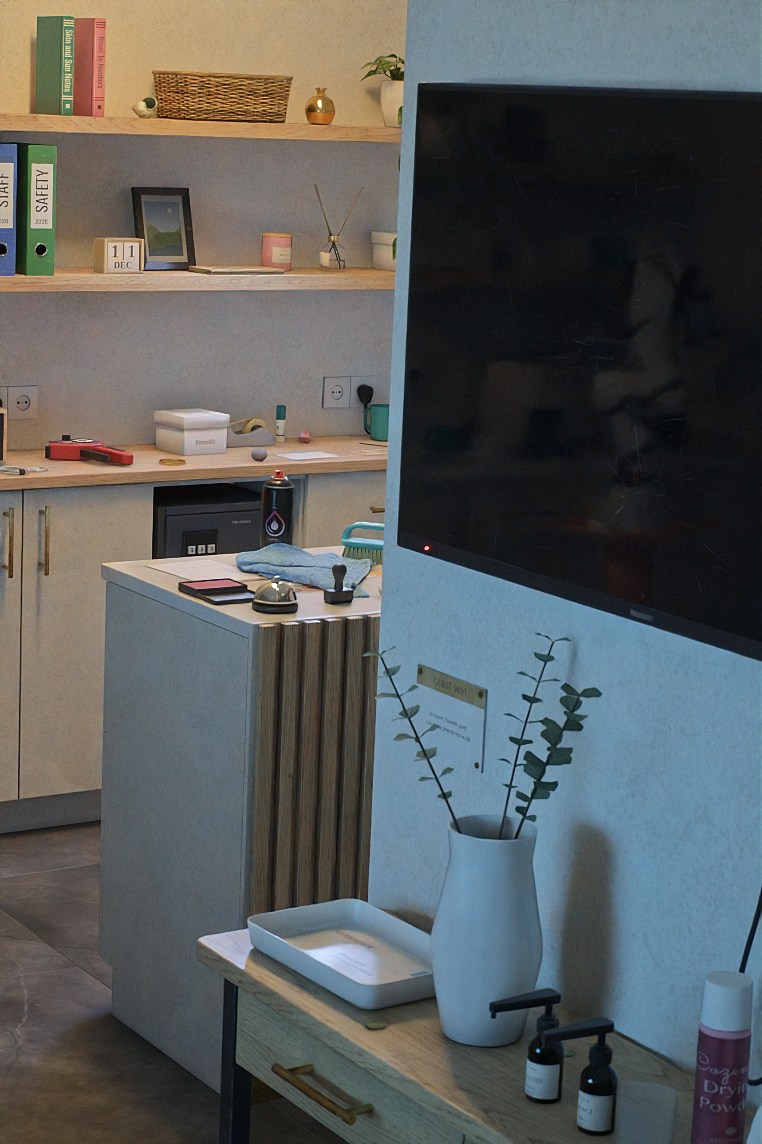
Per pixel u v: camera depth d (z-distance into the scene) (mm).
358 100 6510
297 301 6522
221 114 6042
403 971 2895
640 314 2544
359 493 6273
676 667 2632
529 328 2710
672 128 2481
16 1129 4271
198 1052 4520
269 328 6490
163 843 4580
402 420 2941
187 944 4525
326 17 6410
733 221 2412
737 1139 2403
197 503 6099
